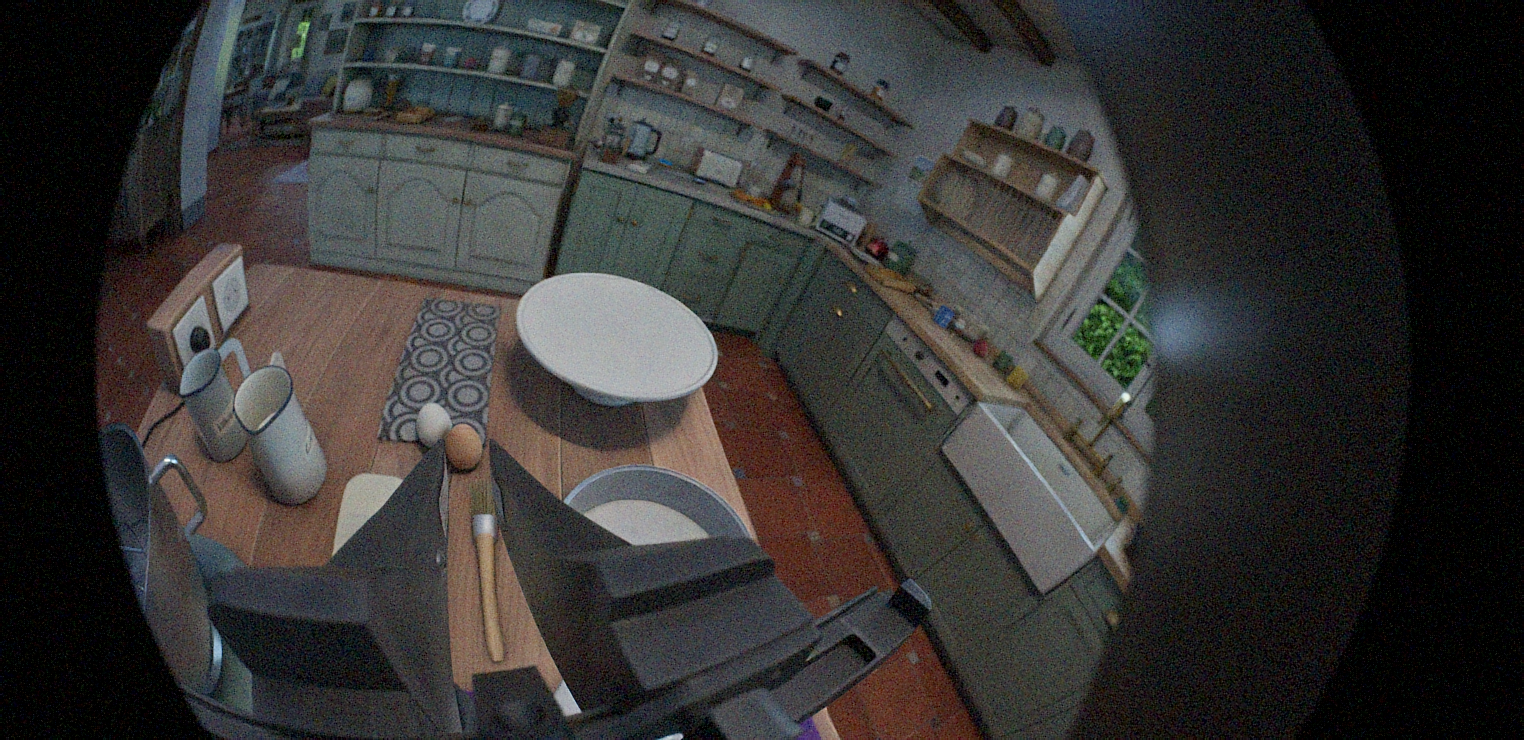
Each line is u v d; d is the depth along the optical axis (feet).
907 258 7.690
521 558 0.247
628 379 1.521
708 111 7.441
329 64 8.733
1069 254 5.227
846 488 6.753
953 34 7.070
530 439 1.463
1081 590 2.976
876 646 0.233
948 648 4.207
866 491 6.130
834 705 3.501
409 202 5.021
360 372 1.204
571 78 6.000
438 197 5.246
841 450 6.772
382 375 1.267
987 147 6.659
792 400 8.258
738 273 8.070
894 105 8.432
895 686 3.900
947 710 3.705
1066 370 5.167
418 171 4.786
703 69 6.802
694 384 1.660
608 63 6.122
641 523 1.399
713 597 0.176
